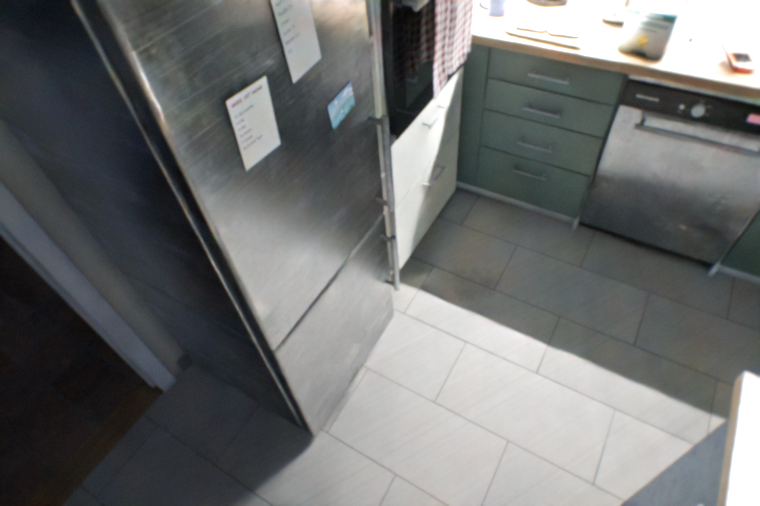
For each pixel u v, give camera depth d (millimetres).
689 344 1956
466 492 1664
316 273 1344
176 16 701
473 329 2074
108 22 629
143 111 743
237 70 837
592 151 2013
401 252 2123
